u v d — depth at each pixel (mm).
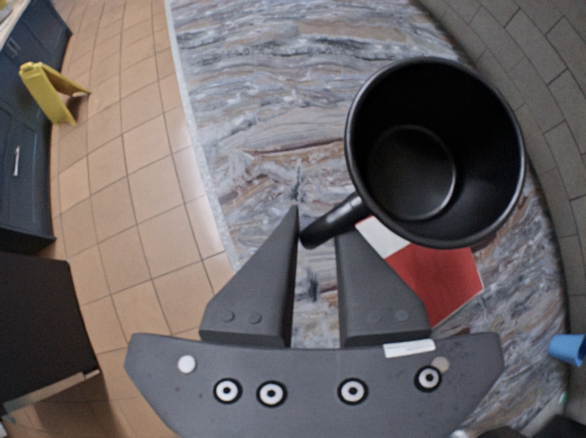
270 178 380
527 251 378
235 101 401
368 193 100
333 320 349
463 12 391
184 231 1266
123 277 1207
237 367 65
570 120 272
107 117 1369
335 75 418
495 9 304
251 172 381
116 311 1171
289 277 103
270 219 370
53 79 1035
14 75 796
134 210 1272
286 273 103
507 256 375
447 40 462
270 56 421
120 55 1471
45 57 1146
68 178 1287
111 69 1445
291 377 62
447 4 417
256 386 60
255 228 367
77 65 1463
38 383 582
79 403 1023
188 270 1233
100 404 1045
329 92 411
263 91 406
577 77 210
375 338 78
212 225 1277
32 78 864
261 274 102
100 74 1437
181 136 1355
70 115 1261
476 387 51
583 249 313
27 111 999
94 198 1273
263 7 451
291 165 385
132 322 1167
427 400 52
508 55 350
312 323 347
